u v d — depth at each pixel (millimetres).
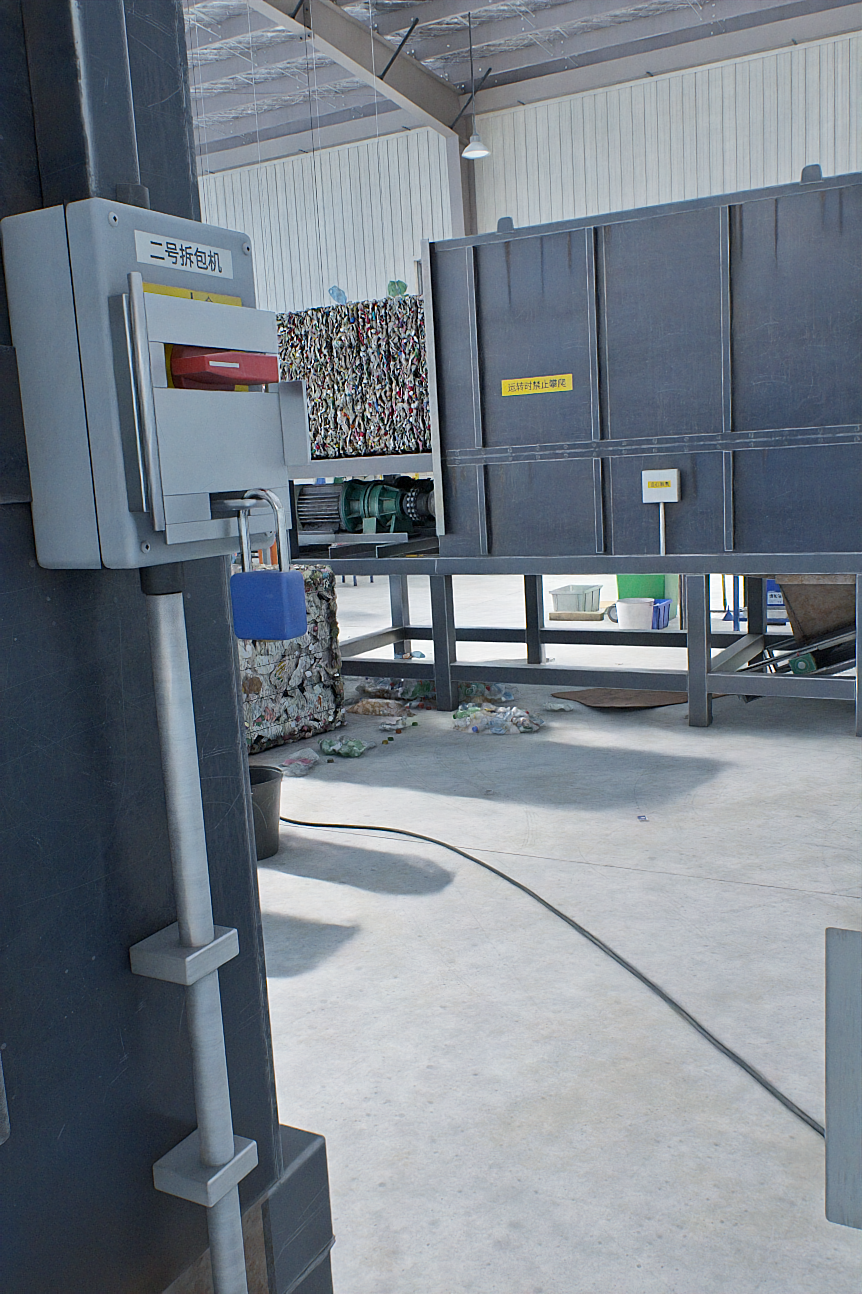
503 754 5476
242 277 670
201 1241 778
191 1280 771
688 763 5135
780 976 3024
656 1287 1923
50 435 609
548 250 5748
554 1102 2492
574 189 20324
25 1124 640
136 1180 721
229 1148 730
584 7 17725
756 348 5347
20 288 601
